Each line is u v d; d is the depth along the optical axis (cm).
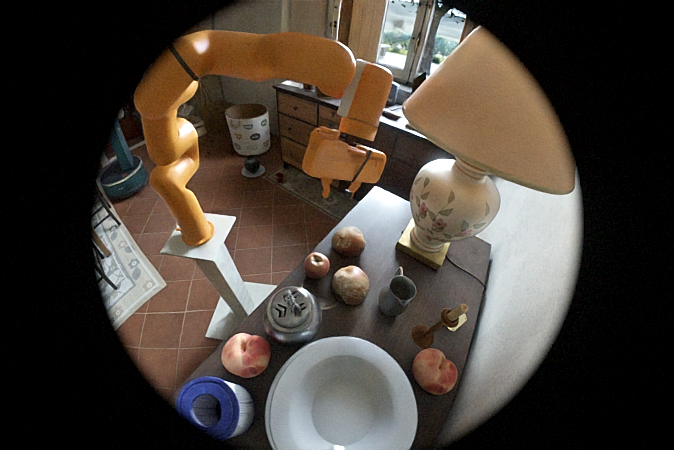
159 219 185.5
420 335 50.0
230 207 204.9
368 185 197.1
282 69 31.7
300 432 27.5
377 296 57.2
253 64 34.2
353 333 50.2
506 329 42.6
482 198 45.5
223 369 41.8
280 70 32.0
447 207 46.8
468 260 68.4
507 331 41.8
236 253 171.8
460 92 30.6
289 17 201.8
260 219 198.7
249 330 48.0
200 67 31.1
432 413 39.7
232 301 117.1
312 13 188.0
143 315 128.8
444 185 47.5
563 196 44.1
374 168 49.0
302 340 42.5
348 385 34.2
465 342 50.6
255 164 232.4
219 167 246.2
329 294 56.2
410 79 185.4
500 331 44.4
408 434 27.5
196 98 291.3
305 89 179.6
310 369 33.0
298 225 198.5
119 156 177.1
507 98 26.4
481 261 68.7
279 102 197.7
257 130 246.1
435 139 33.4
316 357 34.2
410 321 53.4
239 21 222.5
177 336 124.6
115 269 145.4
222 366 42.2
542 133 25.7
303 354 34.1
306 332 42.8
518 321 40.0
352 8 148.9
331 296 55.9
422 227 56.5
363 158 45.8
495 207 46.4
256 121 238.1
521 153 27.4
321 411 31.2
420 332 50.4
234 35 32.4
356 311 53.9
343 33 166.9
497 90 26.9
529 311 38.2
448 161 53.7
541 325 32.1
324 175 41.7
